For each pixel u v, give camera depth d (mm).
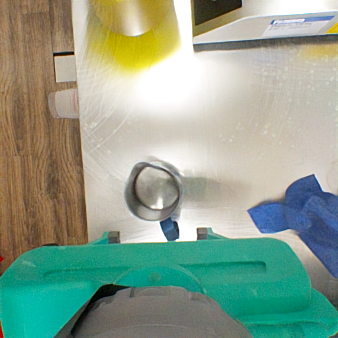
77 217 1332
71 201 1329
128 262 199
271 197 503
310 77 491
